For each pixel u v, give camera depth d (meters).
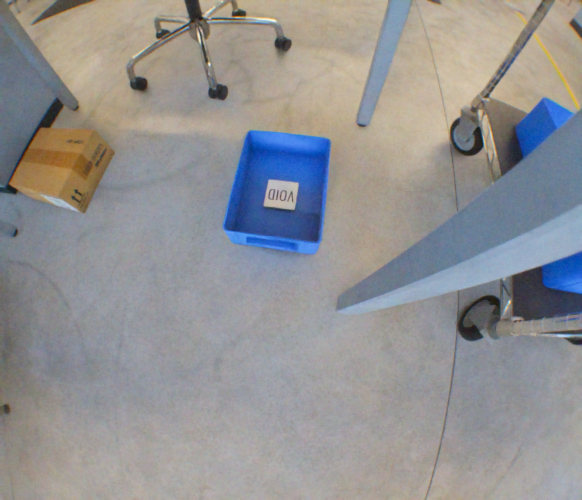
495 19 1.093
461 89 0.825
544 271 0.403
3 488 0.377
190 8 0.646
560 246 0.086
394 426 0.514
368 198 0.676
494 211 0.114
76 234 0.647
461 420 0.509
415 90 0.807
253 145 0.687
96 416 0.506
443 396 0.530
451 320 0.584
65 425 0.489
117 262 0.624
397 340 0.573
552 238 0.082
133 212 0.665
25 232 0.650
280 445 0.505
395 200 0.676
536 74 0.924
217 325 0.583
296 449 0.502
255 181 0.676
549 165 0.077
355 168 0.703
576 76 0.998
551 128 0.389
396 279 0.247
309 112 0.762
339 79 0.812
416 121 0.761
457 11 1.063
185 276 0.616
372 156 0.716
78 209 0.636
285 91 0.790
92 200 0.678
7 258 0.623
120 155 0.723
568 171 0.067
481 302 0.545
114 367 0.546
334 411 0.528
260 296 0.604
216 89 0.733
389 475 0.477
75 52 0.948
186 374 0.549
